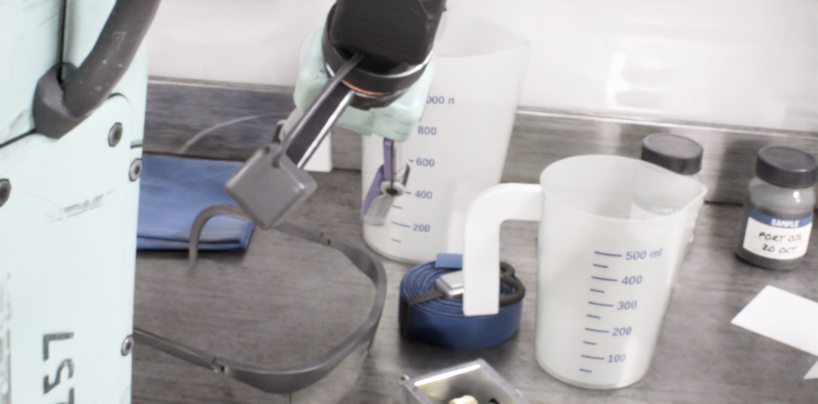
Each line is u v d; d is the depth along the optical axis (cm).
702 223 94.3
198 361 64.3
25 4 14.6
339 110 44.6
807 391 72.5
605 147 96.8
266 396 69.2
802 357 76.2
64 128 15.8
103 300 18.7
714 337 78.1
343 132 98.3
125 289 19.5
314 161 87.8
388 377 71.9
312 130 43.9
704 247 90.4
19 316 16.4
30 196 15.9
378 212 57.1
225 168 97.0
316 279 82.5
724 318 80.5
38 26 15.0
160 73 99.2
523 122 96.5
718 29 93.2
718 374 74.0
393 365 73.1
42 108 15.4
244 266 83.5
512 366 73.8
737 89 95.2
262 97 97.6
